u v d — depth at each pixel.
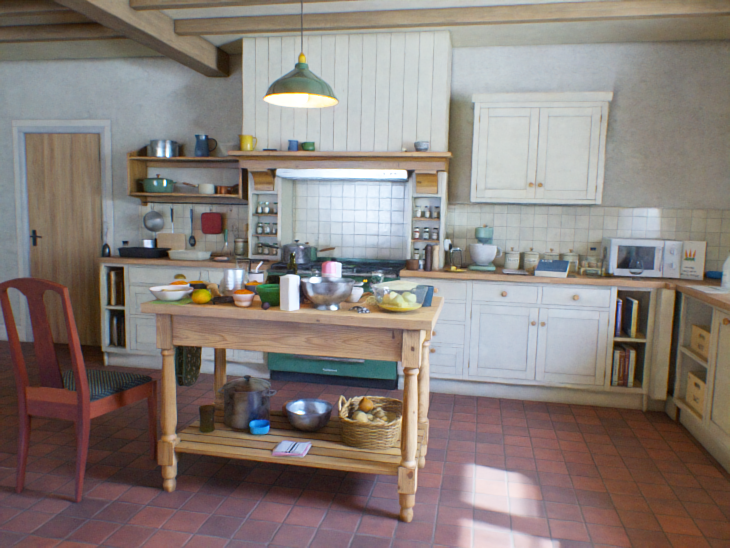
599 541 2.405
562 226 4.531
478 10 3.636
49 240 5.453
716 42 4.197
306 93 2.472
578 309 4.026
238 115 4.960
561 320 4.063
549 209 4.537
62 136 5.311
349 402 3.003
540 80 4.458
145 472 2.926
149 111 5.116
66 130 5.280
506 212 4.603
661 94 4.304
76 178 5.329
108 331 4.848
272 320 2.480
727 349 3.070
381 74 4.255
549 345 4.097
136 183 5.029
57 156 5.343
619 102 4.365
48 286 2.467
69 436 3.355
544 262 4.182
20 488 2.687
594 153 4.131
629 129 4.372
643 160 4.376
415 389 2.451
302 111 4.400
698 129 4.280
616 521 2.566
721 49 4.196
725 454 3.133
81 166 5.307
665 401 4.025
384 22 3.756
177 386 4.335
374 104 4.289
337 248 4.904
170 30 3.995
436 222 4.564
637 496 2.801
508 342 4.151
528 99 4.168
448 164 4.606
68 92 5.250
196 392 4.206
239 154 4.382
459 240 4.698
